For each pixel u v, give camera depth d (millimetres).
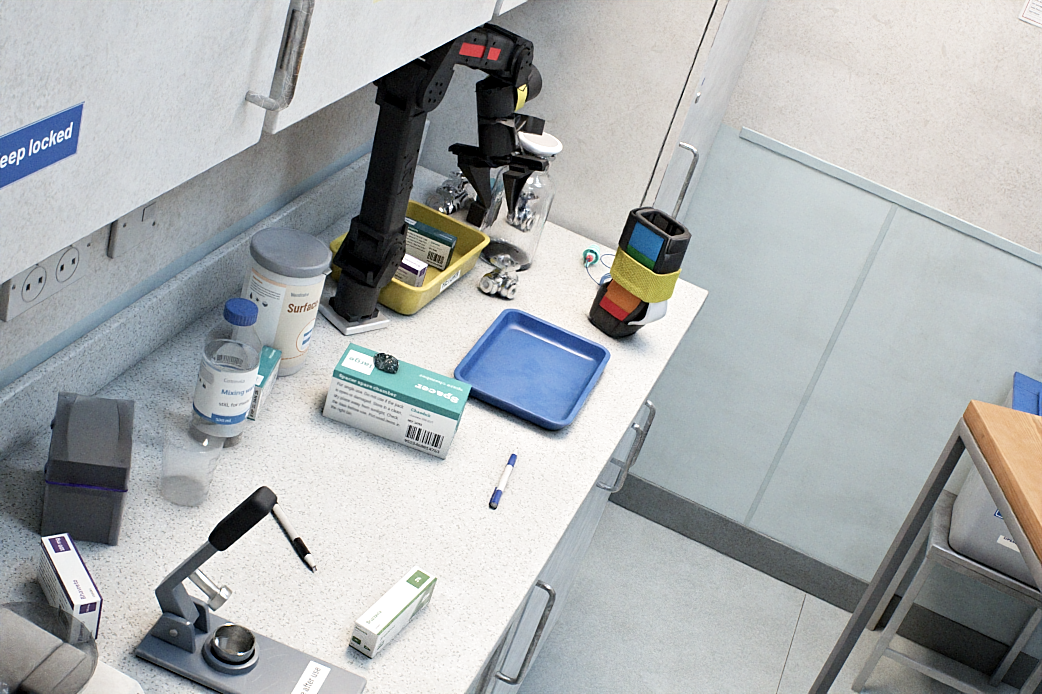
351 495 1640
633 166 2388
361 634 1410
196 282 1806
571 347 2087
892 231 2872
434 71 1755
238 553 1495
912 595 2875
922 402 3001
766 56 2816
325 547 1546
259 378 1697
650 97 2327
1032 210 2750
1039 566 1865
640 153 2374
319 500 1614
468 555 1609
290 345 1782
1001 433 2091
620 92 2342
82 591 1298
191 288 1799
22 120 842
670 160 2365
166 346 1788
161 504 1524
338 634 1435
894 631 2925
